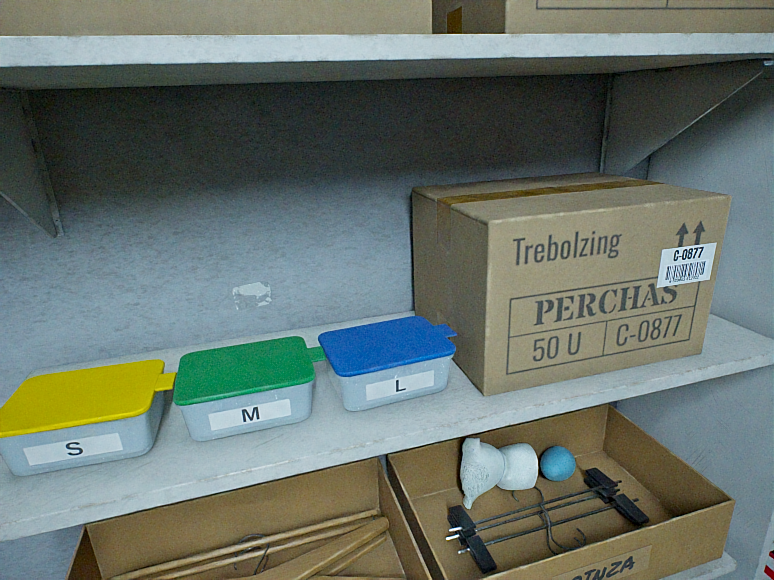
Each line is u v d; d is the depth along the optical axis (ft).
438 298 2.157
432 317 2.266
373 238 2.451
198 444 1.634
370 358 1.753
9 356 2.142
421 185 2.436
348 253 2.438
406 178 2.403
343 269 2.457
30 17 1.073
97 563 2.481
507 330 1.756
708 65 2.025
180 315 2.297
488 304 1.701
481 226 1.661
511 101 2.434
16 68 1.072
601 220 1.717
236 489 2.588
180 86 2.009
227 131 2.111
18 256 2.033
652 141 2.345
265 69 1.378
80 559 2.287
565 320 1.812
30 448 1.471
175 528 2.548
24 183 1.783
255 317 2.404
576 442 3.197
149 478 1.491
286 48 1.179
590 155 2.657
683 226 1.820
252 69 1.360
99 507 1.408
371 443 1.611
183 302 2.283
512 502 2.890
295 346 1.865
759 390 2.323
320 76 1.793
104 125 1.976
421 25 1.324
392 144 2.332
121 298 2.199
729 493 2.553
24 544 2.428
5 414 1.511
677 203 1.782
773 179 2.134
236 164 2.162
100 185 2.038
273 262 2.345
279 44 1.172
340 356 1.776
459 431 1.701
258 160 2.183
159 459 1.571
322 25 1.251
